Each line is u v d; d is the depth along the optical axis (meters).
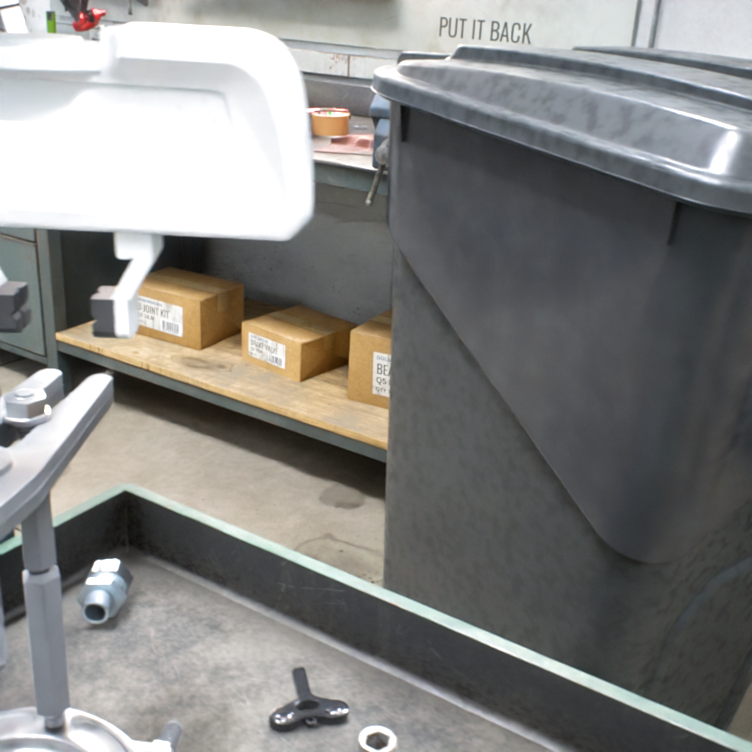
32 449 0.496
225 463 2.688
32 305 2.967
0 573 0.734
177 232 0.360
